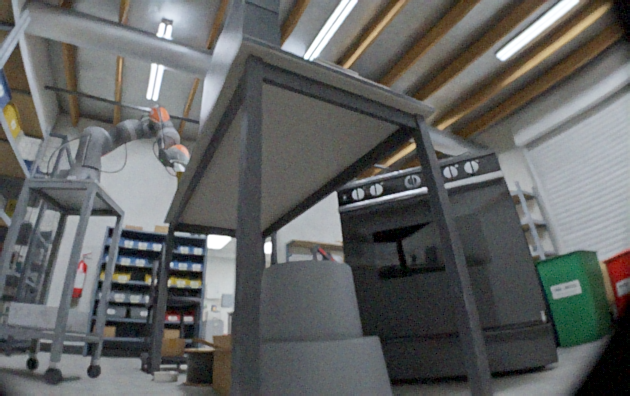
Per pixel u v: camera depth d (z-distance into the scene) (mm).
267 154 1267
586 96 3383
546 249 3705
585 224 3303
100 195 1581
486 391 663
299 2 2841
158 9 2902
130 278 3641
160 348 1575
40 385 1016
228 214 1843
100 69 3512
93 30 2572
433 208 920
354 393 650
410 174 1495
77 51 3256
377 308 1314
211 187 1518
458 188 1335
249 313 523
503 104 4217
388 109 1009
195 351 1431
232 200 1665
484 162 1350
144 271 3748
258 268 567
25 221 2213
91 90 3802
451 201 1351
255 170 660
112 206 1714
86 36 2570
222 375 1147
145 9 2890
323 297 799
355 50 3332
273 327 792
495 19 3061
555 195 3702
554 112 3737
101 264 3378
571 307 1466
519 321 1048
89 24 2549
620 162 3043
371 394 667
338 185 1416
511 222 1199
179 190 1537
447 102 4244
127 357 3218
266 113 1040
